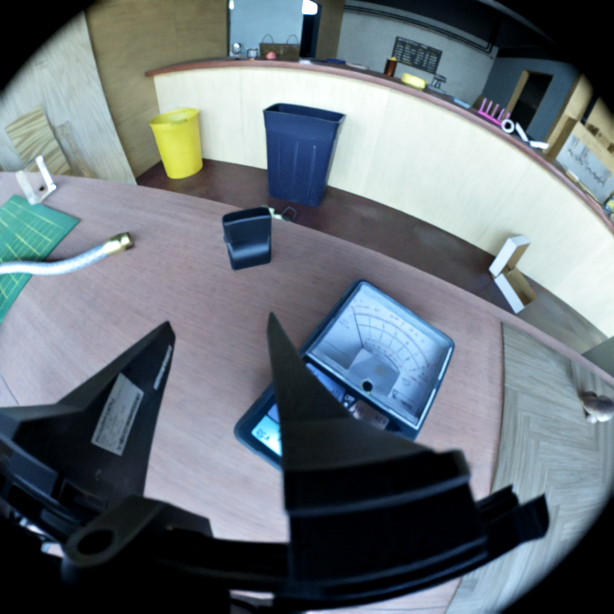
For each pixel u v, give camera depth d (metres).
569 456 0.130
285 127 1.383
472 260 1.842
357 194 2.111
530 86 3.264
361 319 0.170
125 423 0.066
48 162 0.976
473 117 1.061
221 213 0.256
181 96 1.687
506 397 0.169
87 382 0.060
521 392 0.172
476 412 0.165
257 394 0.165
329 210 1.935
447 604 0.073
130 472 0.062
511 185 1.349
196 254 0.224
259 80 1.449
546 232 1.433
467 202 1.678
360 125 1.555
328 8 3.200
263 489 0.131
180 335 0.181
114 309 0.185
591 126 1.189
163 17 1.042
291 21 1.770
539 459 0.135
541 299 1.735
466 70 4.083
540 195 1.248
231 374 0.170
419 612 0.073
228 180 2.075
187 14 1.210
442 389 0.175
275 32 1.912
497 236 1.761
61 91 0.767
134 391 0.073
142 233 0.234
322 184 1.724
